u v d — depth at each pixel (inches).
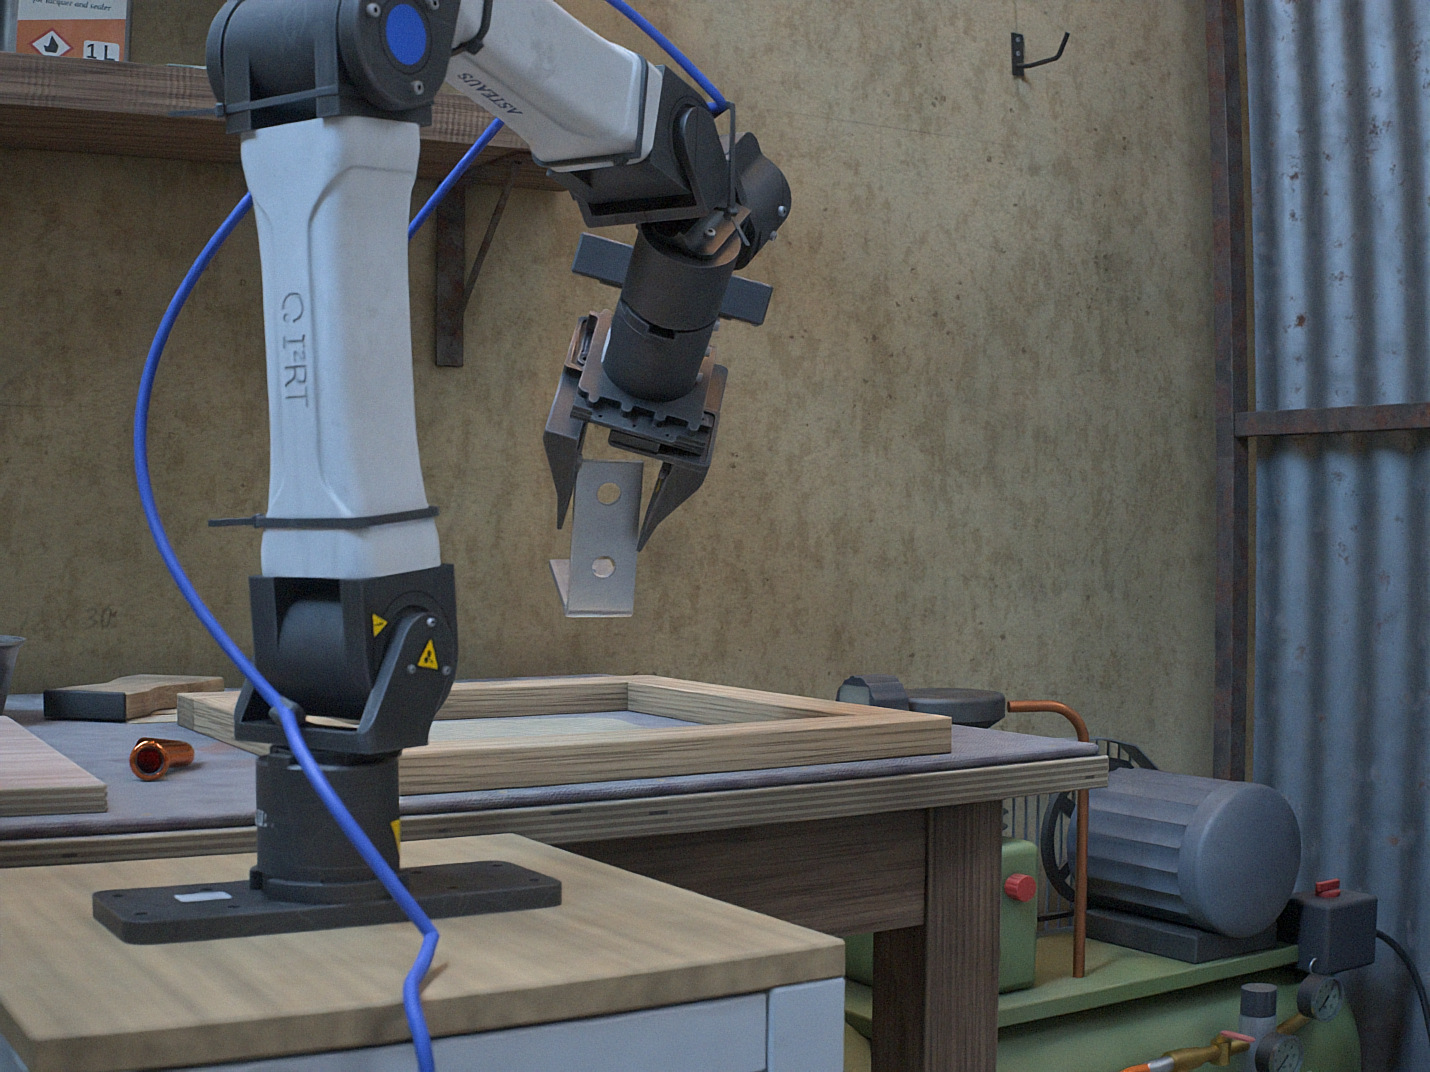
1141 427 88.99
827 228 79.49
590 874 35.34
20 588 62.28
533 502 72.42
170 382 65.03
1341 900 76.71
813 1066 29.34
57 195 62.83
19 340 62.22
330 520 30.73
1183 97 90.70
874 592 80.77
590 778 42.40
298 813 30.35
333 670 30.92
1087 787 49.01
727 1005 28.57
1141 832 76.71
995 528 84.25
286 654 31.44
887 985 50.04
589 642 73.68
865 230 80.52
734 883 45.65
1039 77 85.74
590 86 36.55
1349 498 85.29
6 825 35.00
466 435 70.96
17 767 38.95
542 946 29.16
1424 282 80.84
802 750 45.38
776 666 78.18
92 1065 23.39
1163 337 89.78
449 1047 26.15
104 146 61.89
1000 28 84.54
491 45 33.88
